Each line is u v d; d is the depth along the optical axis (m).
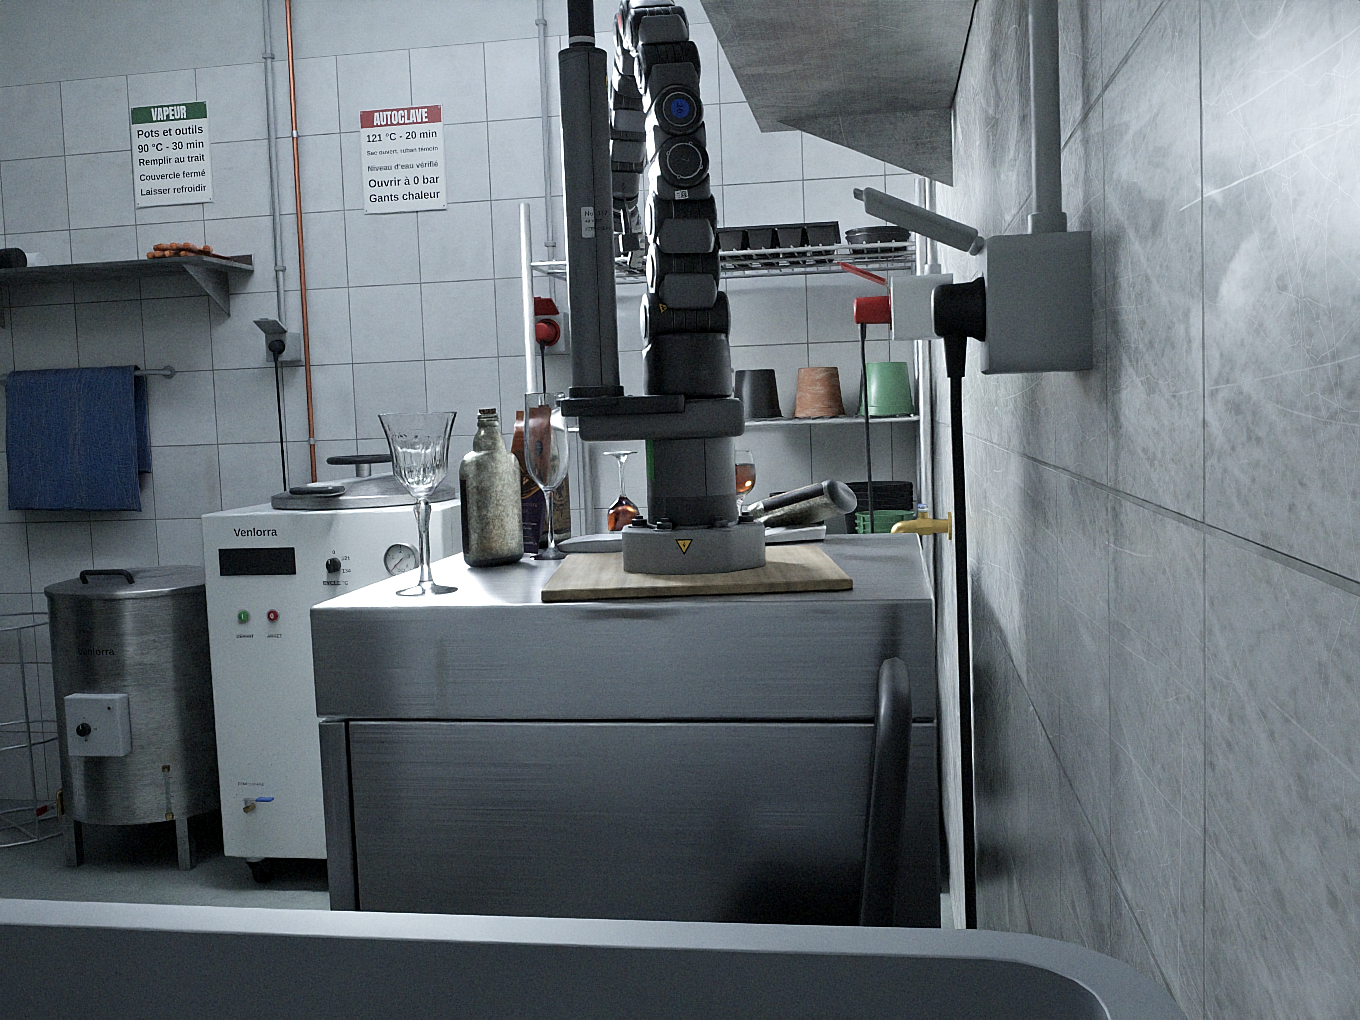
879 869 0.873
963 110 1.668
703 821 1.253
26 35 3.395
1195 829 0.472
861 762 1.223
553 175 3.202
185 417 3.415
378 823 1.307
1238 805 0.412
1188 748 0.481
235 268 3.284
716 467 1.376
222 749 2.810
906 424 3.117
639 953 0.493
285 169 3.312
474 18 3.200
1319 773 0.332
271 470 3.388
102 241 3.410
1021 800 1.125
